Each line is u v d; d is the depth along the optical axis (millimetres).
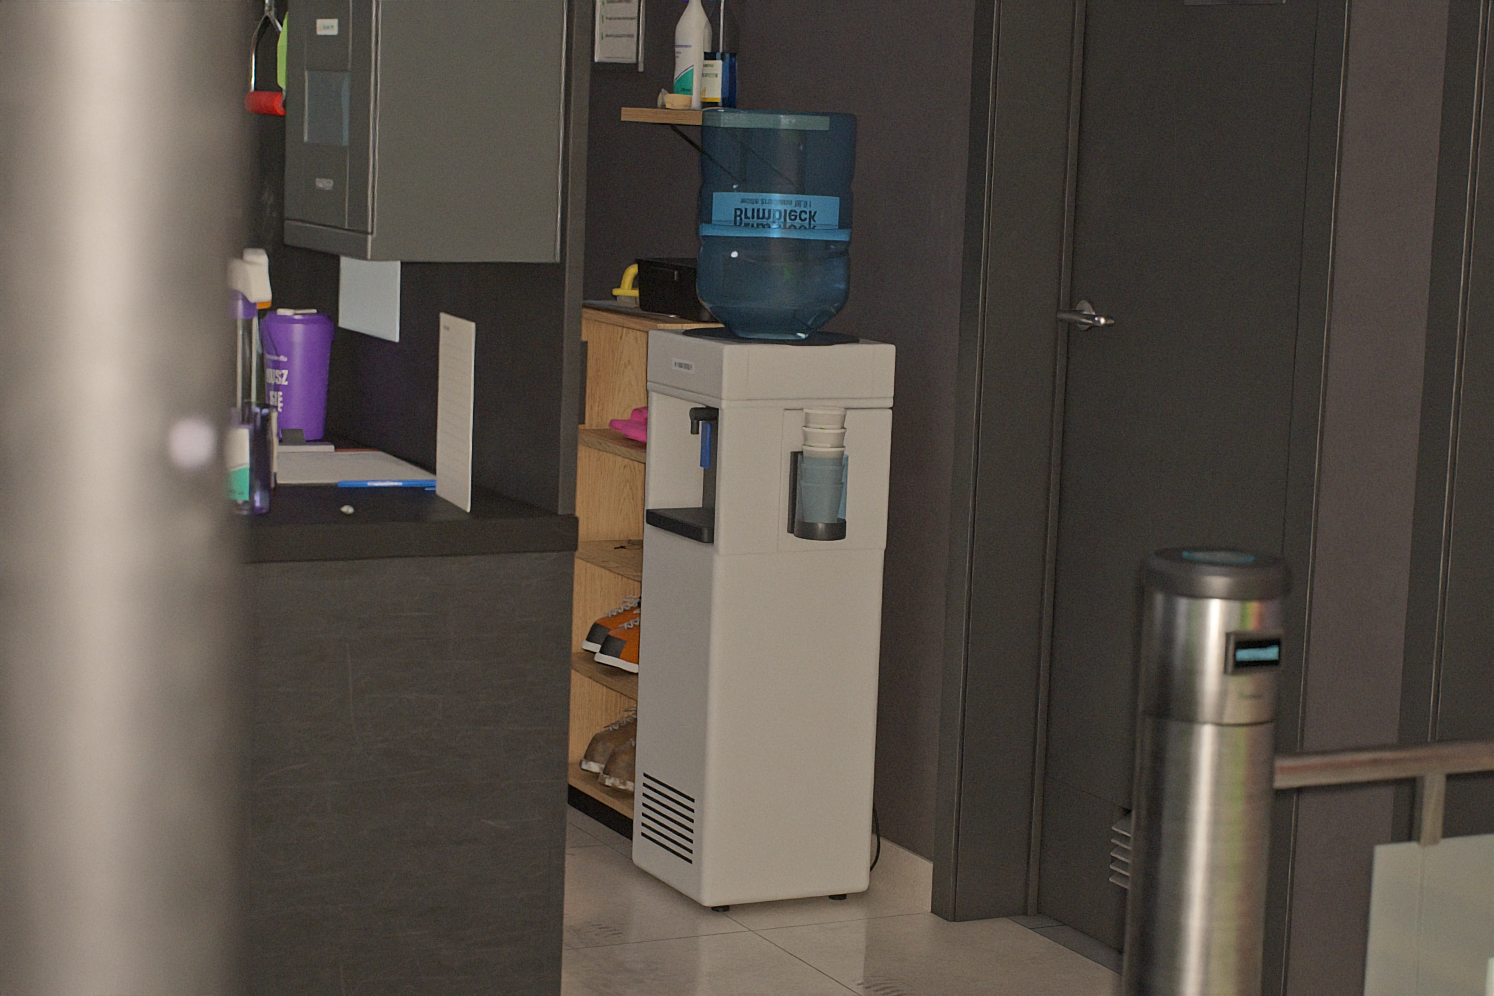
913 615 5177
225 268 726
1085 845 4994
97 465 709
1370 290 4036
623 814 5569
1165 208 4736
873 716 5144
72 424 708
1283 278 4466
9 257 706
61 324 704
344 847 3229
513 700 3295
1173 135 4711
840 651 5095
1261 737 2607
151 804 726
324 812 3213
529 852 3330
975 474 4972
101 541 712
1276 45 4466
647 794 5237
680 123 5460
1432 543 3918
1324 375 4119
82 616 714
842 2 5349
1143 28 4778
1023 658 5062
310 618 3175
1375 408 4033
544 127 3233
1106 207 4887
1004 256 4933
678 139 5978
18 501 712
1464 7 3833
